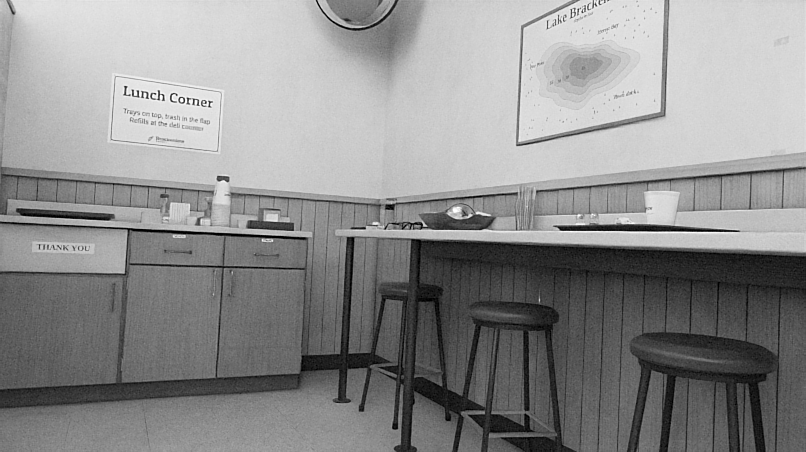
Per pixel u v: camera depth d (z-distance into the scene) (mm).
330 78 3959
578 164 2364
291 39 3844
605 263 2132
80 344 2850
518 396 2604
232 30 3680
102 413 2766
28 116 3201
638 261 1999
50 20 3251
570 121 2414
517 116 2733
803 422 1540
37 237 2794
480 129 3025
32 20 3214
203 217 3409
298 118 3860
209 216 3434
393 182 3941
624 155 2151
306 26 3890
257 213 3730
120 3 3405
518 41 2777
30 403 2817
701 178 1853
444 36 3430
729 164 1755
